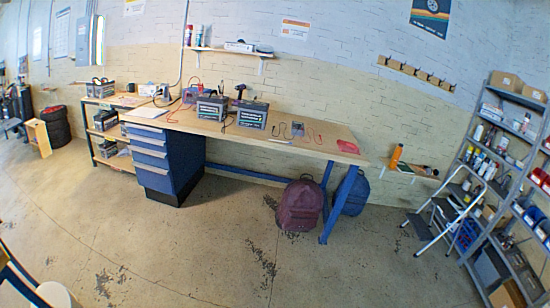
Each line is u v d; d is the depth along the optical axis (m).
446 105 1.636
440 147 1.841
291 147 1.184
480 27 1.187
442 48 1.399
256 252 1.424
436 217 1.967
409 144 1.871
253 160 2.113
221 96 1.270
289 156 2.055
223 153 2.109
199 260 1.248
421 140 1.835
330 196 2.234
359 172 2.067
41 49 1.555
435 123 1.736
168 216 1.533
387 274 1.346
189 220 1.559
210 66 1.715
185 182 1.701
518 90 1.028
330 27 1.484
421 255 1.536
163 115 1.295
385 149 1.923
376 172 2.049
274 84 1.752
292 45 1.585
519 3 0.799
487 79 1.414
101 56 1.642
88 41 1.473
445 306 1.001
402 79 1.601
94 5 1.350
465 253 1.345
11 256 0.306
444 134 1.771
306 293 1.167
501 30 1.111
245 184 2.180
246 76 1.738
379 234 1.775
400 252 1.571
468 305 0.949
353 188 1.830
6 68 1.629
